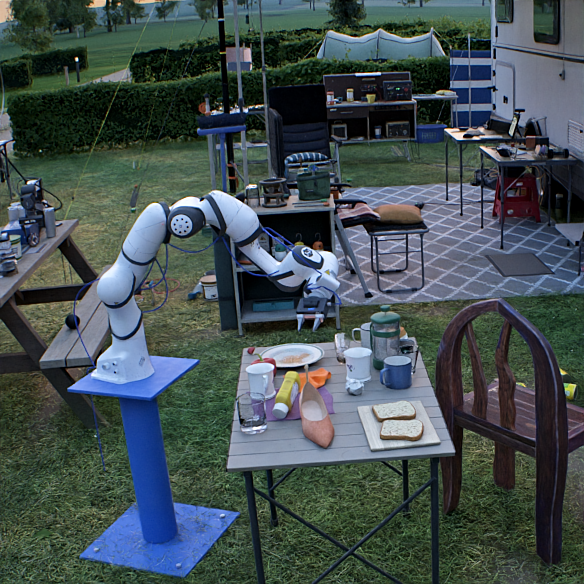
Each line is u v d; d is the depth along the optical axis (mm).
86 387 2998
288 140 8421
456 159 10950
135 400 3068
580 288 6051
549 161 6720
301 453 2440
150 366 3080
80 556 3237
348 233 7598
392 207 6040
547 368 2868
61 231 4883
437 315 5609
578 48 6579
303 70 12781
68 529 3431
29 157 12873
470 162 10708
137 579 3109
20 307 6104
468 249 7016
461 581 3084
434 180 9683
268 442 2504
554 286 6105
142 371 3044
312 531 3384
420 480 3735
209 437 4104
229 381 4743
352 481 3742
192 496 3642
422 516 3459
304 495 3646
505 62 8995
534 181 7706
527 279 6260
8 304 3923
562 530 3343
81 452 4032
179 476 3798
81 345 4035
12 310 3937
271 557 3231
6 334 5531
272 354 3084
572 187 7122
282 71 12773
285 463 2390
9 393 4680
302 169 7779
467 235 7438
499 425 3117
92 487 3721
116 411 4422
